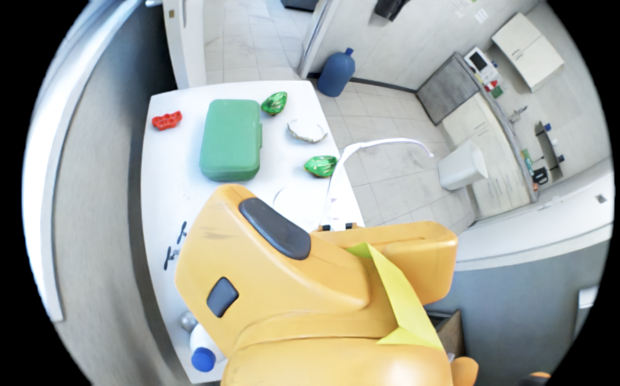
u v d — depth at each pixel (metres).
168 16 0.237
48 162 0.094
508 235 0.990
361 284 0.057
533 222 0.868
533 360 0.349
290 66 1.697
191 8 0.370
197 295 0.065
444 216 1.761
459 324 0.890
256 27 1.793
